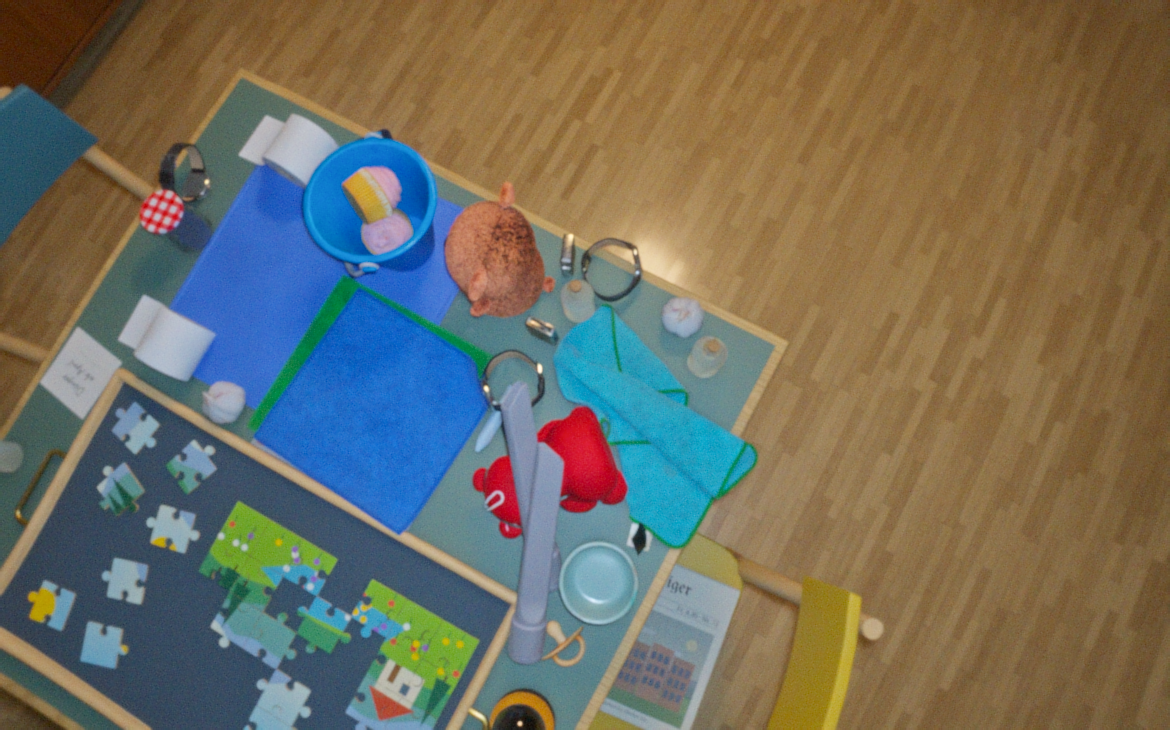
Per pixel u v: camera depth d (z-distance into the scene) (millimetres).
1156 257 1599
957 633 1453
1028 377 1557
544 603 773
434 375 881
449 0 1837
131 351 915
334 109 1787
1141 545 1466
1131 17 1734
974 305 1598
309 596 833
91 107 1834
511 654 782
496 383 881
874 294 1615
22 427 902
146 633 832
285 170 895
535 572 758
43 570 854
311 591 830
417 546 827
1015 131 1683
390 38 1822
